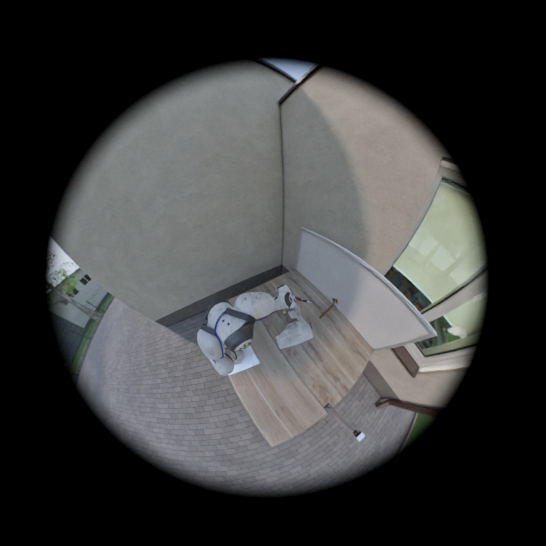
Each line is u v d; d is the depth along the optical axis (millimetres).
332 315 800
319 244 789
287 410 256
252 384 434
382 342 336
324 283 926
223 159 418
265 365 555
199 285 1288
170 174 266
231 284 1649
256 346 677
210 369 900
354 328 641
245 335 234
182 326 1383
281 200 1059
